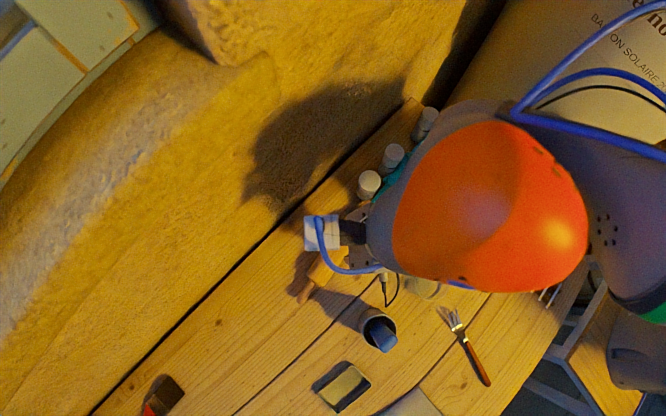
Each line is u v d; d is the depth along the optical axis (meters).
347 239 0.274
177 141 0.183
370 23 0.281
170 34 0.207
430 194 0.164
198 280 0.436
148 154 0.173
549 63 0.416
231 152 0.278
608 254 0.149
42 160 0.173
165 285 0.352
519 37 0.468
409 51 0.425
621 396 0.371
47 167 0.171
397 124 0.590
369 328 0.468
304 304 0.486
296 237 0.523
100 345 0.309
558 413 1.041
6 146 0.133
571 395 1.066
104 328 0.283
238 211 0.392
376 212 0.258
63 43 0.130
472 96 0.717
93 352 0.300
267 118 0.287
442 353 0.451
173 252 0.318
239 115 0.218
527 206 0.114
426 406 0.411
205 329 0.472
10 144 0.136
